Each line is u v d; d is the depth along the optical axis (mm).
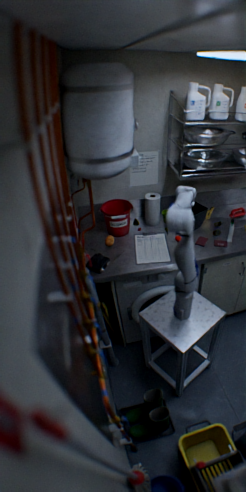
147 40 778
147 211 1896
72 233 948
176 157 1915
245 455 1086
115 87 1090
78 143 1169
